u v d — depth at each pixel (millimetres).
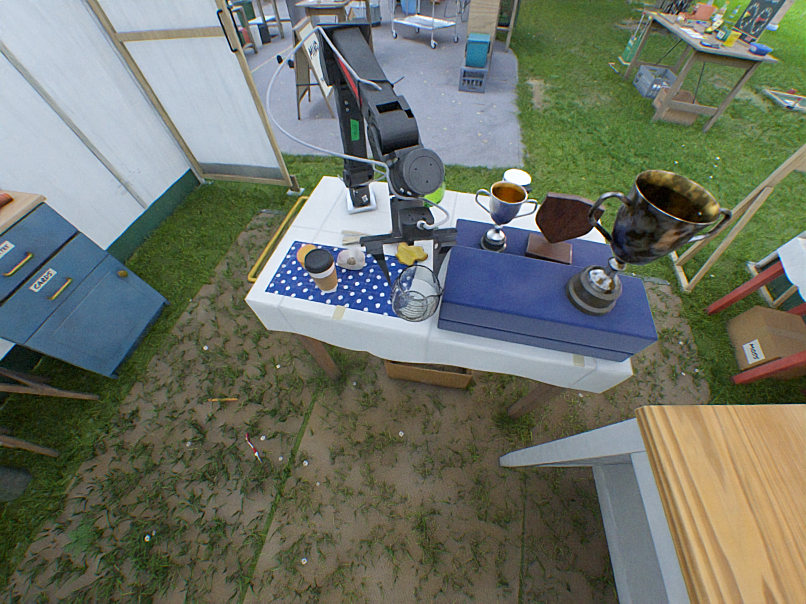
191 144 1886
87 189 1434
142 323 1378
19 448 1114
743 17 2312
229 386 1294
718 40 2313
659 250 358
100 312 1167
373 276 716
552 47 4243
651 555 660
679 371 1311
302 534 987
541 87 3238
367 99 410
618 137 2583
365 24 441
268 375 1326
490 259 589
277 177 1999
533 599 876
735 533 294
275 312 698
